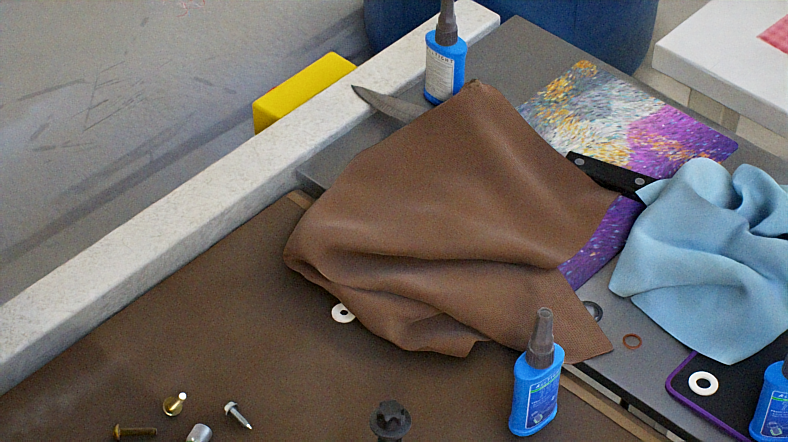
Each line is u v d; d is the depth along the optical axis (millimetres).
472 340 1039
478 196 1135
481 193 1140
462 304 1054
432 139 1160
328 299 1086
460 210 1116
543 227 1129
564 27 2377
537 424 996
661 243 1083
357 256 1103
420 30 1294
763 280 1054
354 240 1086
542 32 1308
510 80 1261
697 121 1221
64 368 1040
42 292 1074
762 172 1130
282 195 1189
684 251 1064
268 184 1167
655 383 1029
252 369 1039
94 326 1088
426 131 1162
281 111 1265
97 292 1075
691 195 1098
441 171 1150
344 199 1133
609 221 1138
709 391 1017
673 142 1203
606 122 1220
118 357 1047
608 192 1154
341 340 1059
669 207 1104
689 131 1212
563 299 1079
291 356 1048
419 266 1093
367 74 1251
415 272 1084
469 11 1313
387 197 1136
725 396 1017
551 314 931
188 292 1091
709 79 1372
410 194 1137
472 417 1010
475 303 1057
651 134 1210
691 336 1056
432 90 1231
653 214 1106
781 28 1411
